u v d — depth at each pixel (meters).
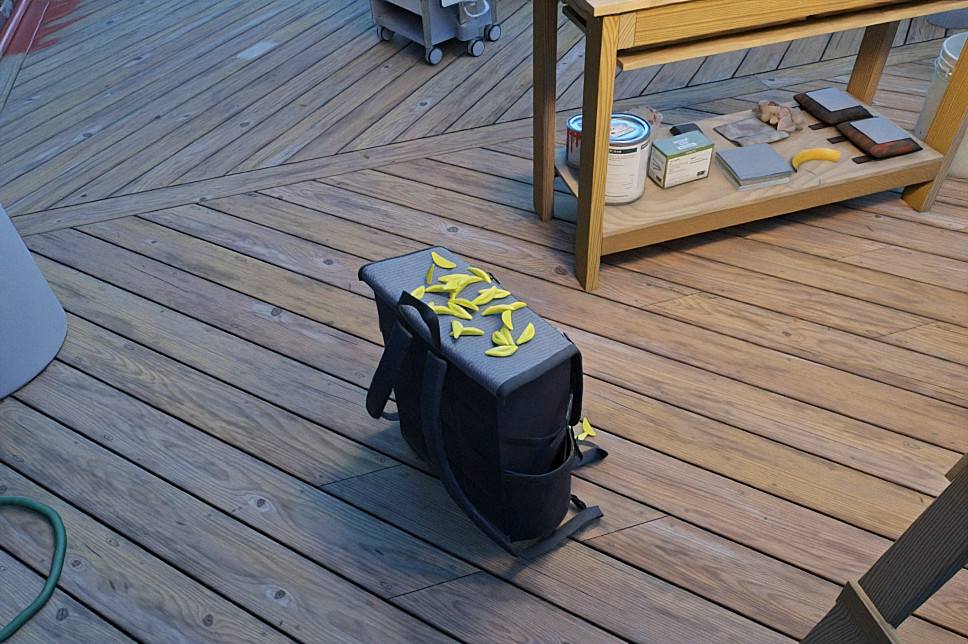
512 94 2.938
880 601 1.063
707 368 1.799
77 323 2.057
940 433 1.618
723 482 1.558
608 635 1.334
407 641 1.347
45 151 2.811
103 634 1.390
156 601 1.434
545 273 2.102
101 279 2.206
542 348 1.199
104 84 3.236
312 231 2.321
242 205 2.455
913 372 1.752
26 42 3.658
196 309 2.073
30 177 2.672
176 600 1.433
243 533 1.533
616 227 1.912
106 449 1.743
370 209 2.394
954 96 1.996
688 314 1.943
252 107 2.986
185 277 2.184
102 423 1.780
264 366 1.892
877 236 2.140
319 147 2.713
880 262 2.054
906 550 1.015
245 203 2.463
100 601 1.440
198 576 1.467
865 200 2.274
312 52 3.364
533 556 1.458
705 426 1.669
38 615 1.426
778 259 2.088
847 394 1.714
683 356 1.833
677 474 1.579
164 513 1.580
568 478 1.337
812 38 3.167
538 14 1.878
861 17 1.743
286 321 2.014
